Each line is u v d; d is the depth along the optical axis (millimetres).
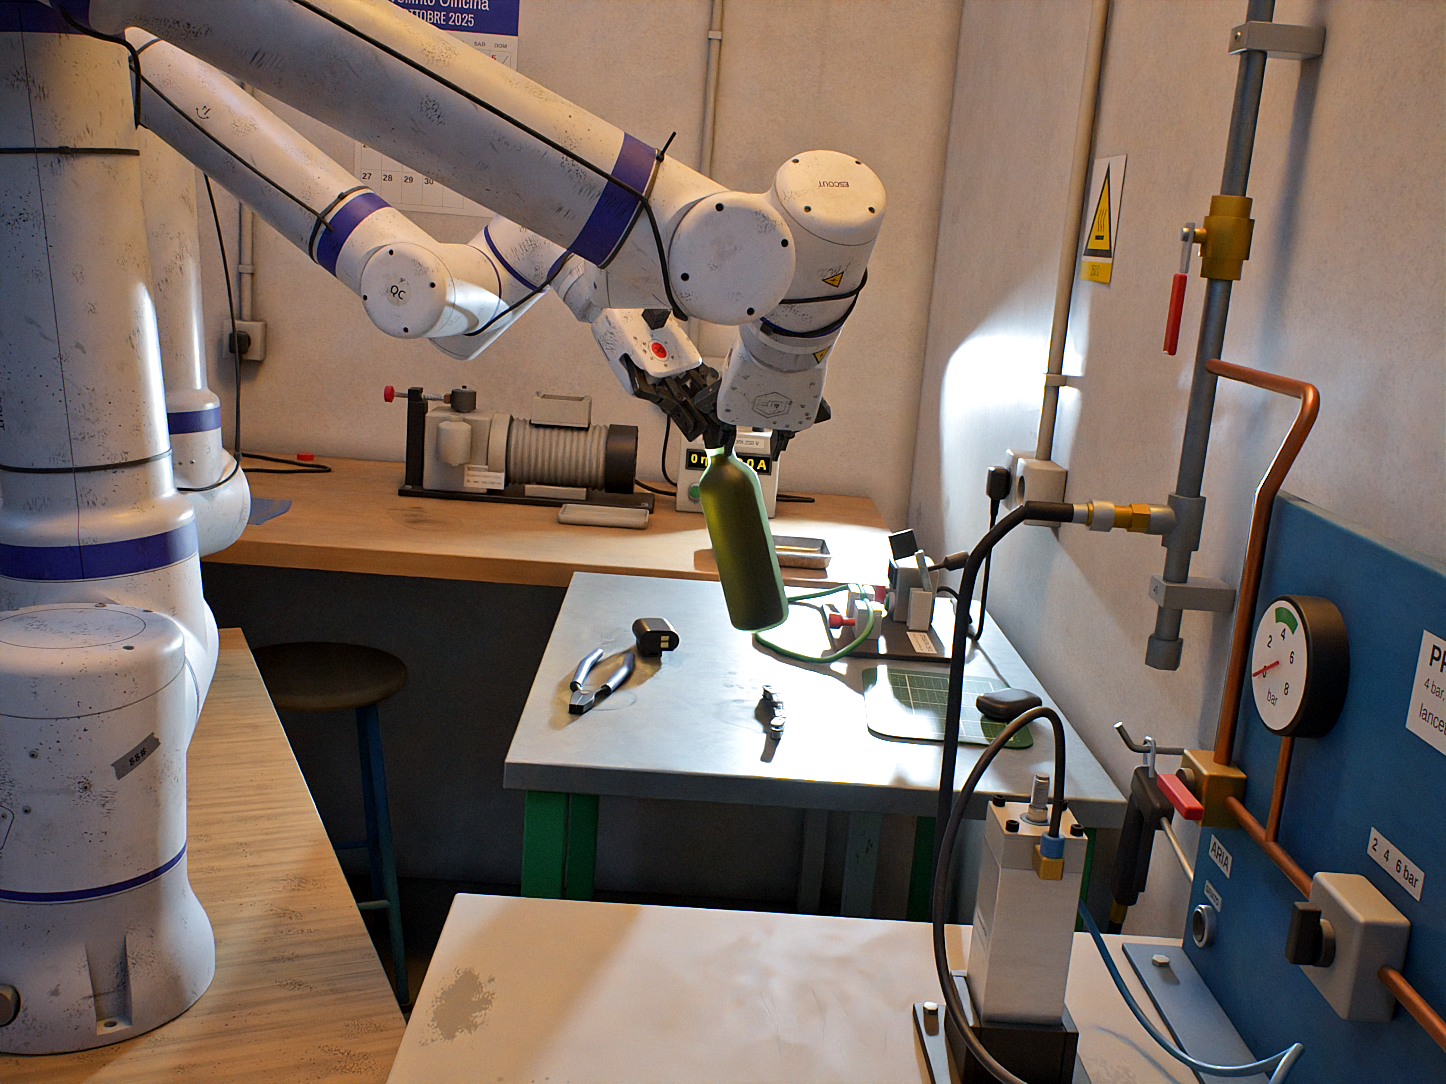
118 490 1139
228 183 1541
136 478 1149
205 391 1833
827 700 1608
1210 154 1315
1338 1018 830
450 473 2530
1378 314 970
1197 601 1182
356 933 1210
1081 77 1793
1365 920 754
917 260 2808
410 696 2982
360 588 2929
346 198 1511
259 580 2921
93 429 1119
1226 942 999
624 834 3059
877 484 2904
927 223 2793
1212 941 1019
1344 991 764
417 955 2754
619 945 1028
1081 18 1814
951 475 2468
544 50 2709
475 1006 934
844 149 2760
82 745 988
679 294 1071
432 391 2844
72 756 987
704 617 1907
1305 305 1087
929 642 1844
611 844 3063
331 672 2494
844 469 2896
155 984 1045
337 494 2503
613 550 2250
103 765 999
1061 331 1749
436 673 2972
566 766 1360
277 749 1595
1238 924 980
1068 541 1698
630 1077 871
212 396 1837
